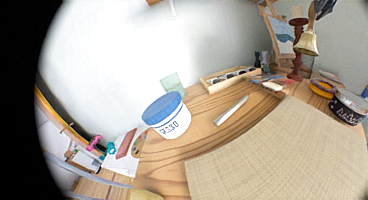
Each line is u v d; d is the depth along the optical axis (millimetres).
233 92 214
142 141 237
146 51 225
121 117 277
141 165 63
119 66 172
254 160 53
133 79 250
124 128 314
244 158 58
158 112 85
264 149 59
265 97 156
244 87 223
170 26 213
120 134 305
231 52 397
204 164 62
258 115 121
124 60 177
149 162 72
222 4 213
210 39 321
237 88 229
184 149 97
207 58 372
